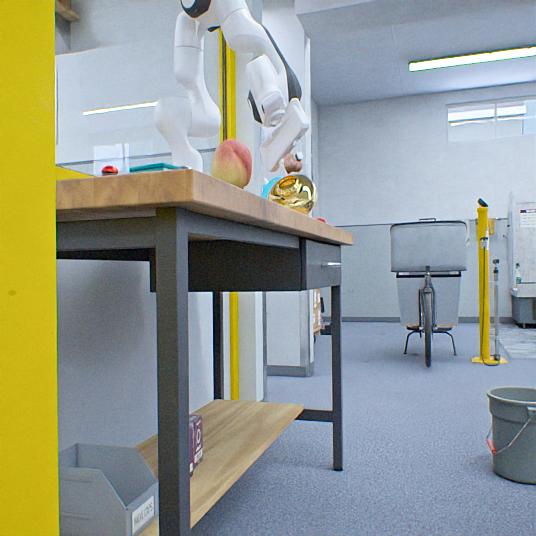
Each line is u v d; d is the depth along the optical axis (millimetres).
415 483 2107
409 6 3926
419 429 2815
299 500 1973
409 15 4066
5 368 194
